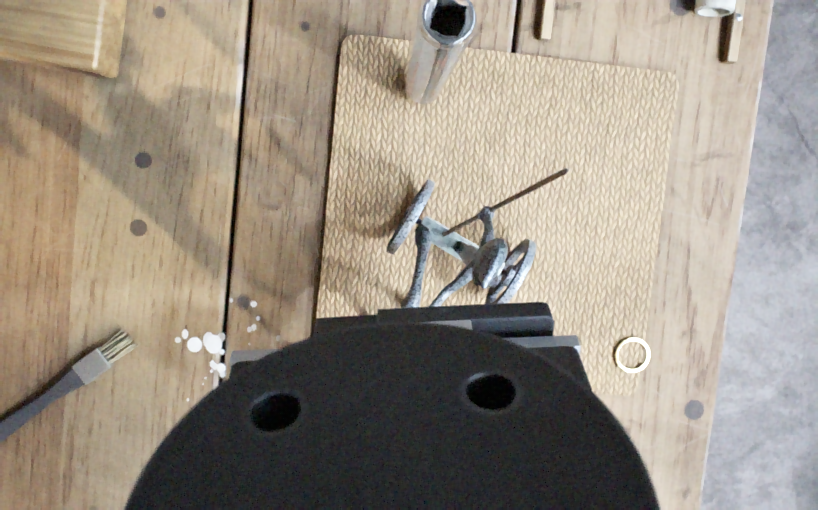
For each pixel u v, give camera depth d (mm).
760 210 1285
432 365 92
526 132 382
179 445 83
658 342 402
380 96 375
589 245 390
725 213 397
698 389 406
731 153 394
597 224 389
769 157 1276
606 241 390
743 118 392
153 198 377
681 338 402
